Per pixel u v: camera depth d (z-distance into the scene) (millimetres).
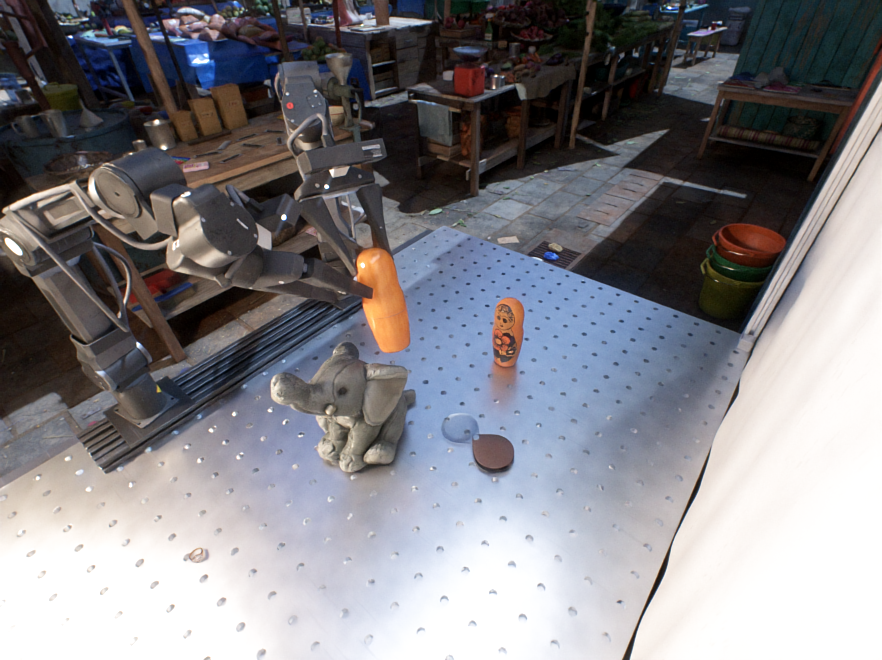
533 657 585
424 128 3365
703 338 1055
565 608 628
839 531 178
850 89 3506
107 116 2363
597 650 589
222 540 710
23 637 613
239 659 589
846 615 153
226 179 1990
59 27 4823
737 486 438
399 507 747
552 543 697
